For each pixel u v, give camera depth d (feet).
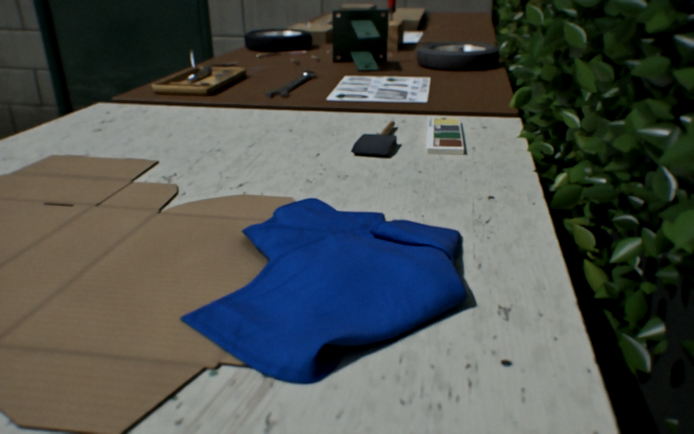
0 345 1.380
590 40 2.379
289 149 2.776
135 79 10.782
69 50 10.787
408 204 2.148
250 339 1.374
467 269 1.699
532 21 2.540
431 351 1.349
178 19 10.210
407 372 1.282
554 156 2.838
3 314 1.496
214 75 4.448
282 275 1.576
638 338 1.831
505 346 1.365
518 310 1.502
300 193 2.257
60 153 2.738
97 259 1.759
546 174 2.583
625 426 1.768
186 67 10.522
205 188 2.315
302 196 2.229
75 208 2.115
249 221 1.998
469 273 1.677
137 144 2.865
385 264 1.553
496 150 2.731
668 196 1.550
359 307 1.452
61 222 2.005
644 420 1.779
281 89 3.916
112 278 1.652
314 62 5.048
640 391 1.859
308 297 1.492
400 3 9.428
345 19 4.828
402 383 1.249
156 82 4.273
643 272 1.889
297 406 1.189
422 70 4.649
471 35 6.593
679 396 1.561
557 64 2.681
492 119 3.245
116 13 10.364
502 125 3.129
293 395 1.219
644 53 1.706
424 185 2.324
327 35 6.133
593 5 2.102
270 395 1.220
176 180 2.400
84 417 1.159
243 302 1.522
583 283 2.365
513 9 4.821
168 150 2.774
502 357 1.328
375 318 1.414
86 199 2.192
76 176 2.424
